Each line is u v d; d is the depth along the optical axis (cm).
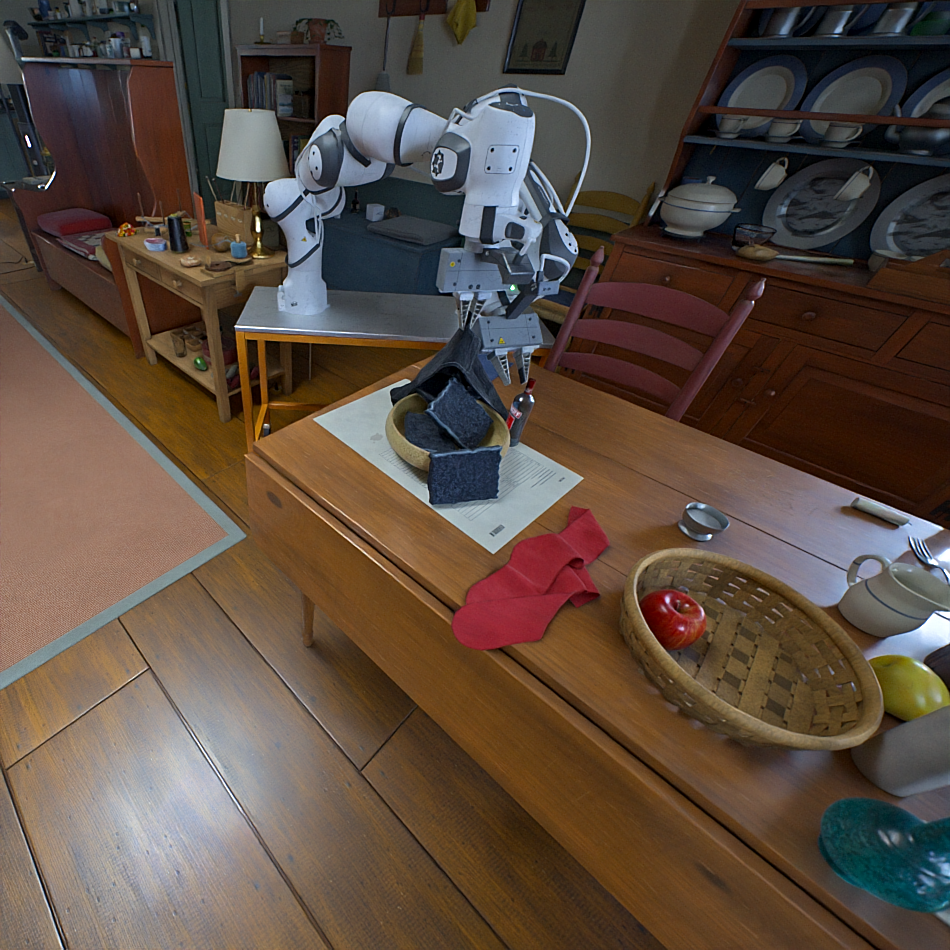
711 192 177.6
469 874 100.3
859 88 163.2
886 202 170.3
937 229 163.8
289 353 232.6
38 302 333.5
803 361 172.8
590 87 218.8
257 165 170.0
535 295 80.5
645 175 218.2
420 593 70.5
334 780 112.8
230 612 147.0
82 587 151.4
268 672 132.7
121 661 133.6
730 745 53.5
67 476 192.2
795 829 47.6
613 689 58.1
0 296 337.7
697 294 187.1
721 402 197.2
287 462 89.9
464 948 91.7
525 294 82.8
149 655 135.3
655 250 190.9
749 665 60.8
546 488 86.8
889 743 49.5
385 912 95.2
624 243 195.7
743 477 91.5
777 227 190.5
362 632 88.5
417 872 100.2
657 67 199.6
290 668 133.8
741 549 76.8
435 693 77.9
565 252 89.4
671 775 51.7
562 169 241.6
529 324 92.6
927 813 49.1
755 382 185.9
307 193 129.5
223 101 486.4
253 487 97.9
